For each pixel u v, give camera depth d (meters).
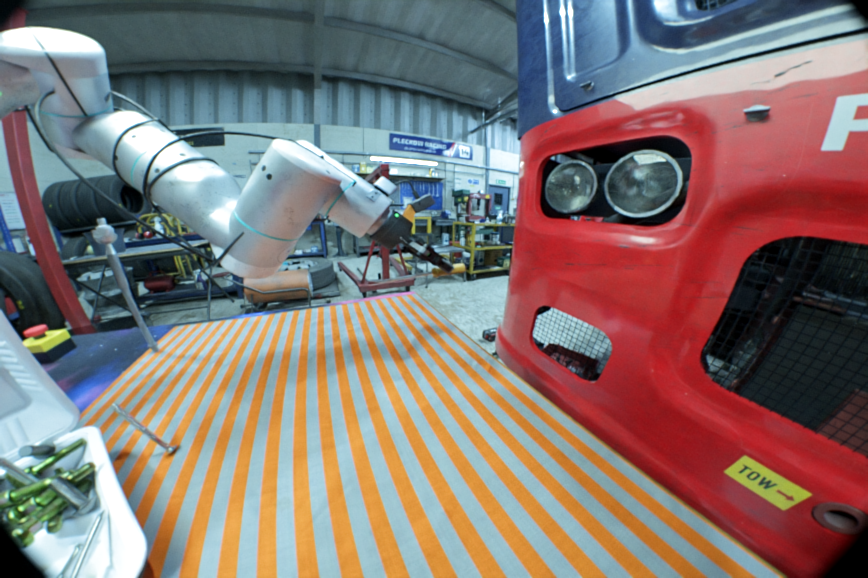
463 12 2.368
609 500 0.128
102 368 0.223
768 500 0.124
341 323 0.475
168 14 1.342
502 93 4.564
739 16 0.117
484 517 0.130
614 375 0.397
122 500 0.071
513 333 0.715
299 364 0.328
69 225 1.757
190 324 0.411
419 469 0.177
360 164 4.255
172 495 0.106
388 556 0.100
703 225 0.242
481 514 0.133
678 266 0.283
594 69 0.361
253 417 0.215
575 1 0.320
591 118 0.362
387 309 0.555
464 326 1.778
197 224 0.216
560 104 0.469
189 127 2.730
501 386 0.296
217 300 2.101
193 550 0.074
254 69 2.756
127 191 2.383
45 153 1.349
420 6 2.223
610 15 0.277
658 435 0.299
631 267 0.358
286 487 0.143
